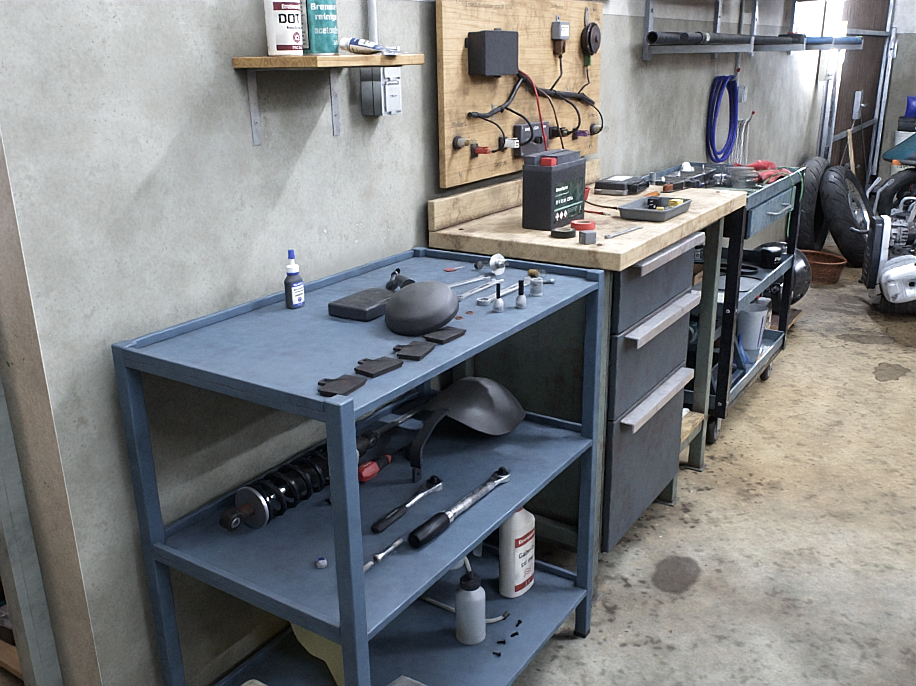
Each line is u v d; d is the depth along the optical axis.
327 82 1.644
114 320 1.333
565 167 1.956
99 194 1.275
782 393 3.298
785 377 3.459
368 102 1.726
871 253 4.216
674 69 3.180
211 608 1.613
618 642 1.923
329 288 1.656
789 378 3.448
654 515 2.447
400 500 1.546
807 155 5.351
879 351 3.736
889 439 2.895
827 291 4.674
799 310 4.069
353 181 1.755
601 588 2.118
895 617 1.990
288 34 1.411
